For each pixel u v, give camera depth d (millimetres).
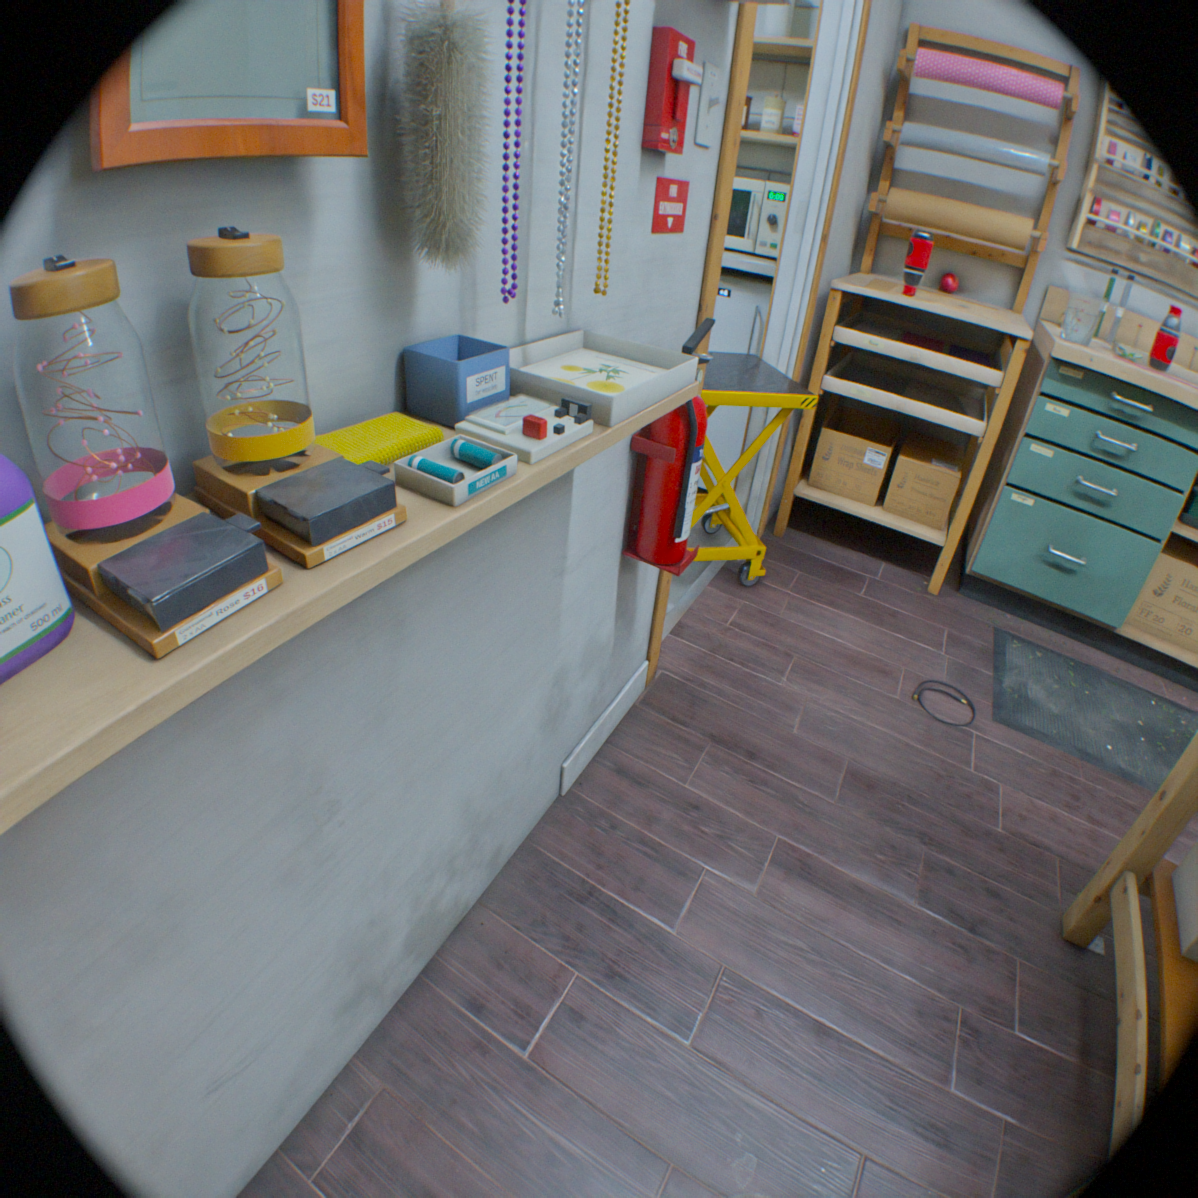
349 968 861
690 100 921
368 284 537
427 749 869
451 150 473
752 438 2329
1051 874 1339
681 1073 980
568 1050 993
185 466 444
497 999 1048
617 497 1169
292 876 696
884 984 1122
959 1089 971
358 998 908
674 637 1929
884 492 2517
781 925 1207
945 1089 974
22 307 261
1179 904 972
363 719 726
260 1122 769
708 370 1936
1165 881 1025
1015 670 1959
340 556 401
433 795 923
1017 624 2198
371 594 672
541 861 1271
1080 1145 874
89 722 268
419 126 459
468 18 435
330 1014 852
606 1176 853
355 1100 894
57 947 444
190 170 370
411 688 791
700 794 1453
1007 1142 897
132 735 284
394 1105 897
